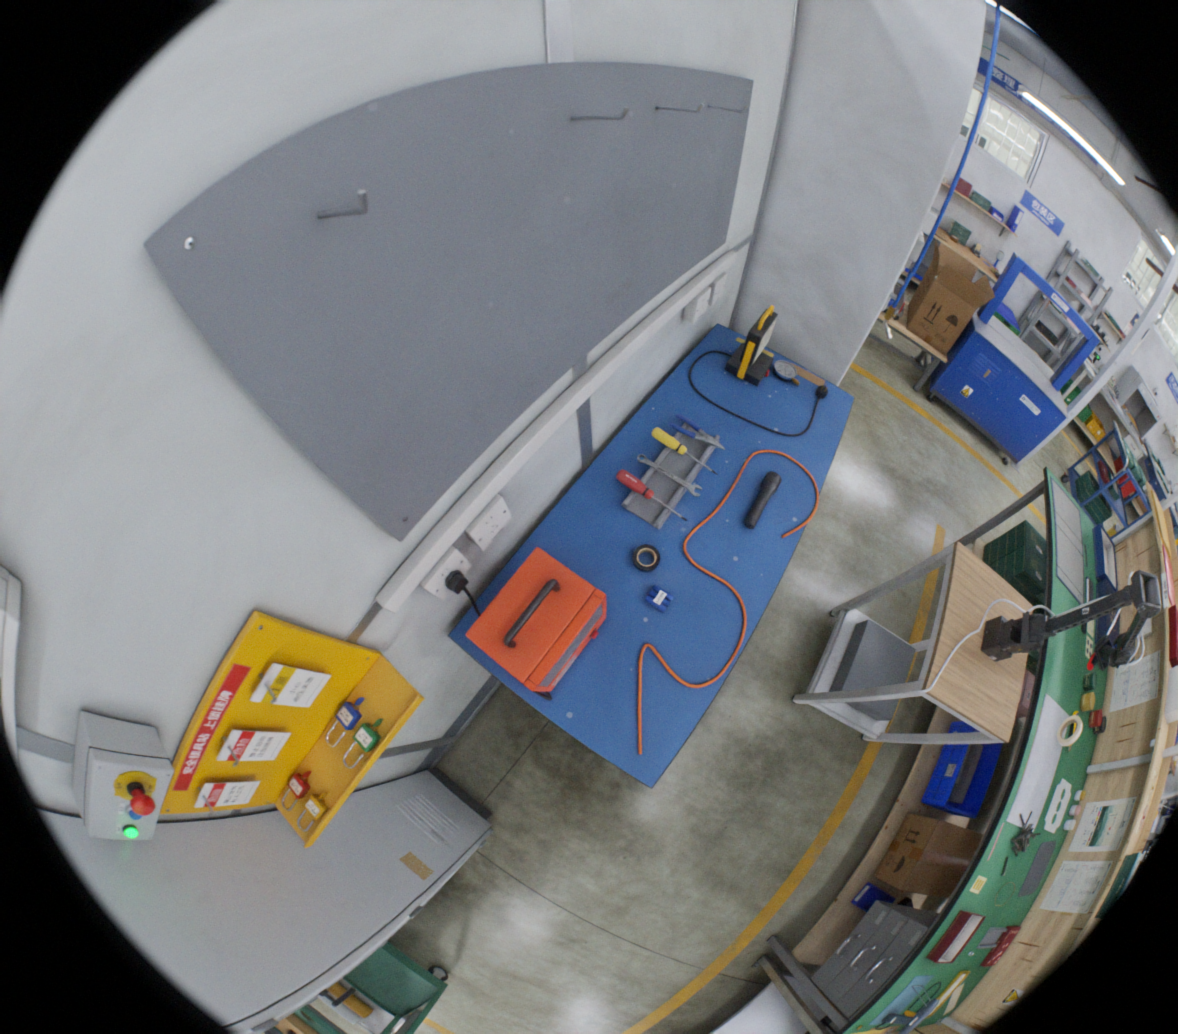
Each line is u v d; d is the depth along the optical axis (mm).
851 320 1154
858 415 2125
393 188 229
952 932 290
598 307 623
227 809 319
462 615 870
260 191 136
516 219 366
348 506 423
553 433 789
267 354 227
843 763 1285
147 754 155
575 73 253
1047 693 613
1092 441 2015
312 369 276
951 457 2003
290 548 364
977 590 782
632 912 1031
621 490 970
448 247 322
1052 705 585
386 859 597
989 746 986
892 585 1154
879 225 812
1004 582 784
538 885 1093
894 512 1822
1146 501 911
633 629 821
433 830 866
